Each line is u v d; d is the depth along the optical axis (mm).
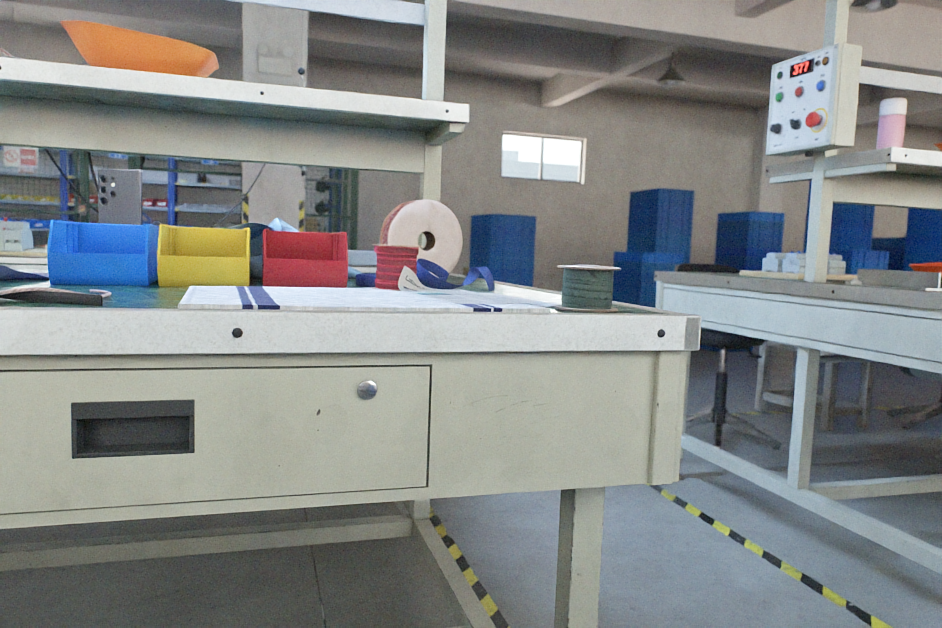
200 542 1512
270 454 608
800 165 1968
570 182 11974
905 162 1701
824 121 1784
